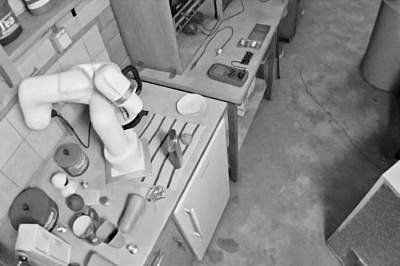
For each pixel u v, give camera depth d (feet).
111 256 2.803
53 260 2.490
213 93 4.209
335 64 8.373
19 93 2.203
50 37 3.104
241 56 4.642
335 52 8.719
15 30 2.254
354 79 7.915
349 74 8.058
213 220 5.230
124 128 3.737
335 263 5.044
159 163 3.440
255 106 6.885
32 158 3.369
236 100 4.113
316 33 9.417
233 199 6.140
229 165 5.986
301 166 6.429
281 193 6.093
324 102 7.499
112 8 4.006
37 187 3.403
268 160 6.625
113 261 2.769
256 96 7.079
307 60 8.590
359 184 5.968
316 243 5.342
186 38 5.001
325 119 7.154
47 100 2.309
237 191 6.243
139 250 2.822
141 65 4.710
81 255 2.827
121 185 3.312
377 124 6.872
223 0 5.274
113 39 4.251
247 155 6.770
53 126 3.587
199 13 5.068
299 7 8.259
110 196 3.236
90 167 3.511
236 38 4.963
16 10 2.609
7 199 3.103
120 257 2.790
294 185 6.168
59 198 3.278
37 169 3.490
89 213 2.840
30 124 2.421
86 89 2.390
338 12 10.176
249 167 6.571
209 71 4.326
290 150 6.719
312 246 5.317
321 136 6.856
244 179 6.401
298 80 8.095
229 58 4.640
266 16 5.327
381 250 3.639
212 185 4.432
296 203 5.911
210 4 5.136
